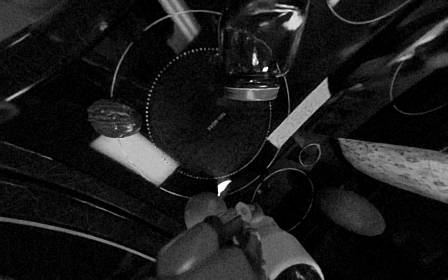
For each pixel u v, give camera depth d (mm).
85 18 143
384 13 231
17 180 162
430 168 194
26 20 786
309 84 228
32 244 176
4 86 142
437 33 263
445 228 265
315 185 287
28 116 150
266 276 72
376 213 229
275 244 185
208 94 188
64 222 177
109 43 150
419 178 209
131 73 160
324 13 207
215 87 188
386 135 300
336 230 312
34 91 147
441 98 303
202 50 174
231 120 206
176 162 197
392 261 266
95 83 154
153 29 157
